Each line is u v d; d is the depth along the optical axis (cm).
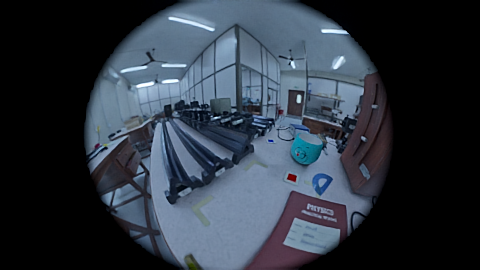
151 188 14.0
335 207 6.7
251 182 21.2
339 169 17.3
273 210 12.6
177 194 13.0
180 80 493.1
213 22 68.8
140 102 338.0
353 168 11.0
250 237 7.3
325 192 12.3
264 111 304.2
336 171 17.1
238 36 107.0
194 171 24.5
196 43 141.3
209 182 20.3
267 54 212.7
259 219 11.0
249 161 30.0
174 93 533.0
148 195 52.0
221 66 178.2
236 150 29.4
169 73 306.6
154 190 13.8
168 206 11.1
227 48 138.2
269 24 73.7
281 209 12.4
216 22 70.3
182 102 76.2
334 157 24.1
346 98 101.0
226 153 34.9
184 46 137.9
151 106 420.9
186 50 163.9
